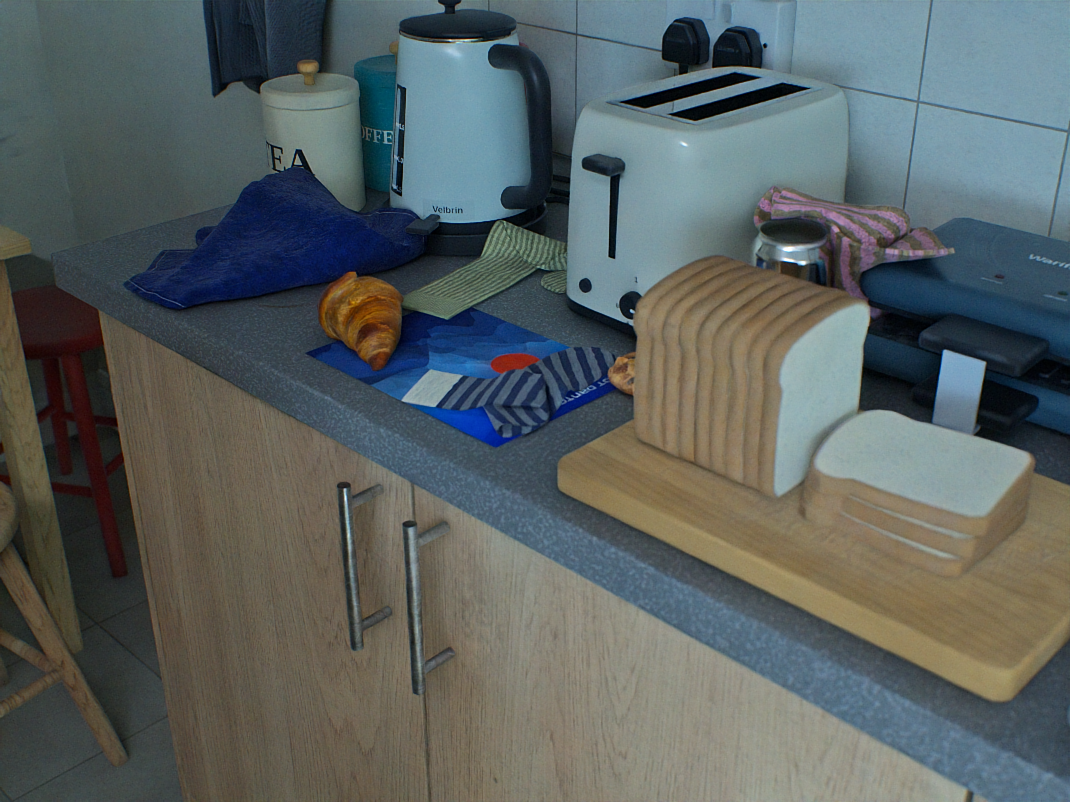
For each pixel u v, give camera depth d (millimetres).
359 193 1435
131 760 1962
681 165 1042
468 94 1267
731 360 828
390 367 1087
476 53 1255
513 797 1119
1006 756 678
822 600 772
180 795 1897
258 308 1201
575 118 1592
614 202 1090
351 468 1127
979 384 928
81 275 1293
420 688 1087
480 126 1281
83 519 2563
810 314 827
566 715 1021
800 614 784
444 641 1113
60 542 2097
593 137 1095
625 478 884
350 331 1090
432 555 1081
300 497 1209
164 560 1489
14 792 1903
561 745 1040
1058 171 1186
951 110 1240
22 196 2623
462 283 1245
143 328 1234
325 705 1319
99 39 2383
